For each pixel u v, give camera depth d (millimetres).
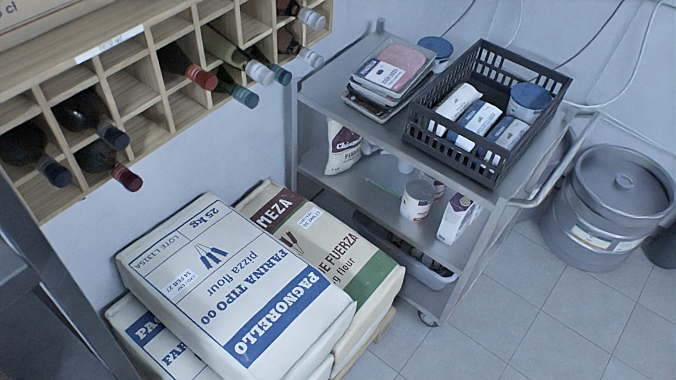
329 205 2187
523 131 1424
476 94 1520
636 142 2143
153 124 1031
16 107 754
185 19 918
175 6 763
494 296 2125
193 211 1519
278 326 1293
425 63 1581
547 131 1534
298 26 1182
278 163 1898
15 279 578
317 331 1309
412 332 2008
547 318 2072
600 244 2080
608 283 2189
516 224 2369
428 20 2296
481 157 1326
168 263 1382
